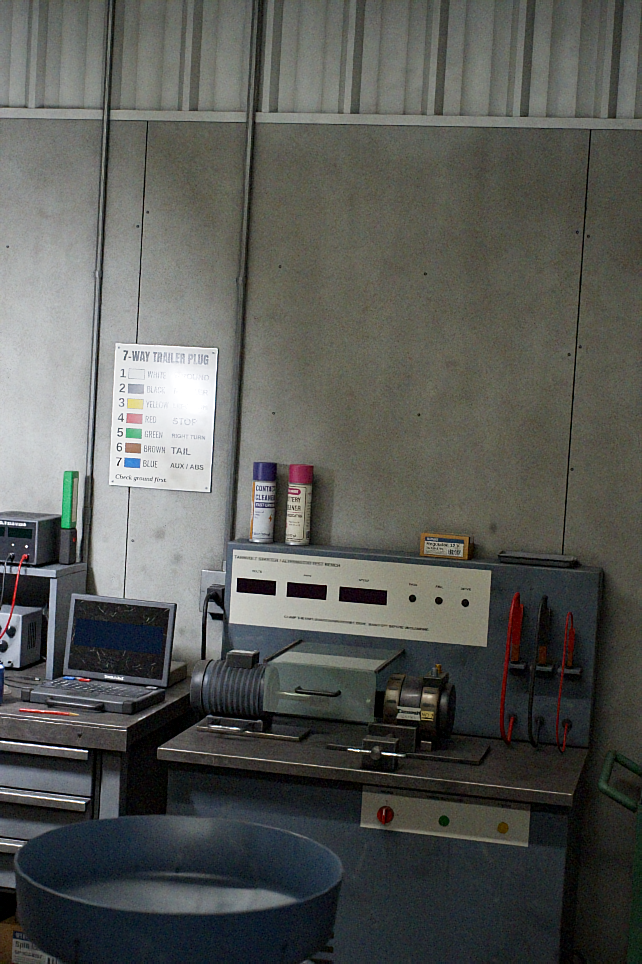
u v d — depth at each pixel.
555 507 4.295
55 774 3.934
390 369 4.380
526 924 3.794
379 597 4.289
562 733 4.194
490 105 4.301
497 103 4.298
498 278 4.301
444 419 4.353
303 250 4.421
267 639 4.367
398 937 3.868
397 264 4.362
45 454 4.624
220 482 4.507
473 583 4.229
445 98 4.330
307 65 4.413
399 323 4.369
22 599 4.662
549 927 3.782
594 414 4.260
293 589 4.342
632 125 4.199
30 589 4.655
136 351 4.539
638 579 4.254
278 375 4.454
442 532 4.368
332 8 4.389
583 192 4.239
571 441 4.277
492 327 4.311
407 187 4.346
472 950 3.827
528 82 4.273
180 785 3.978
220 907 2.116
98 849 2.129
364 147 4.368
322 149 4.395
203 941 1.789
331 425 4.426
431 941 3.849
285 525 4.469
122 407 4.557
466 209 4.312
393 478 4.393
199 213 4.484
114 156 4.534
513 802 3.788
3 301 4.632
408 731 3.961
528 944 3.796
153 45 4.511
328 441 4.430
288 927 1.840
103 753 3.913
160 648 4.212
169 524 4.548
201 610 4.481
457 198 4.316
